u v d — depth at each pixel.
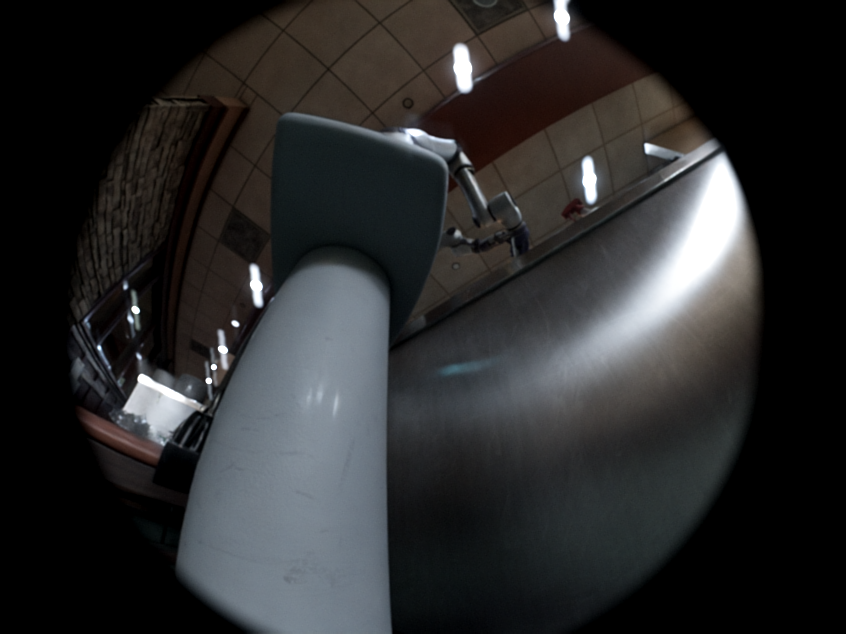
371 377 0.193
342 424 0.142
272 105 1.274
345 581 0.076
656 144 1.141
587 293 0.355
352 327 0.205
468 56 1.121
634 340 0.260
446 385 0.472
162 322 2.382
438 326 0.595
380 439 0.171
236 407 0.122
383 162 0.217
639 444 0.192
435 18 0.864
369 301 0.249
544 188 1.794
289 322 0.179
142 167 0.666
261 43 0.813
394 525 0.349
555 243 0.452
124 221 0.781
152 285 1.650
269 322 0.184
